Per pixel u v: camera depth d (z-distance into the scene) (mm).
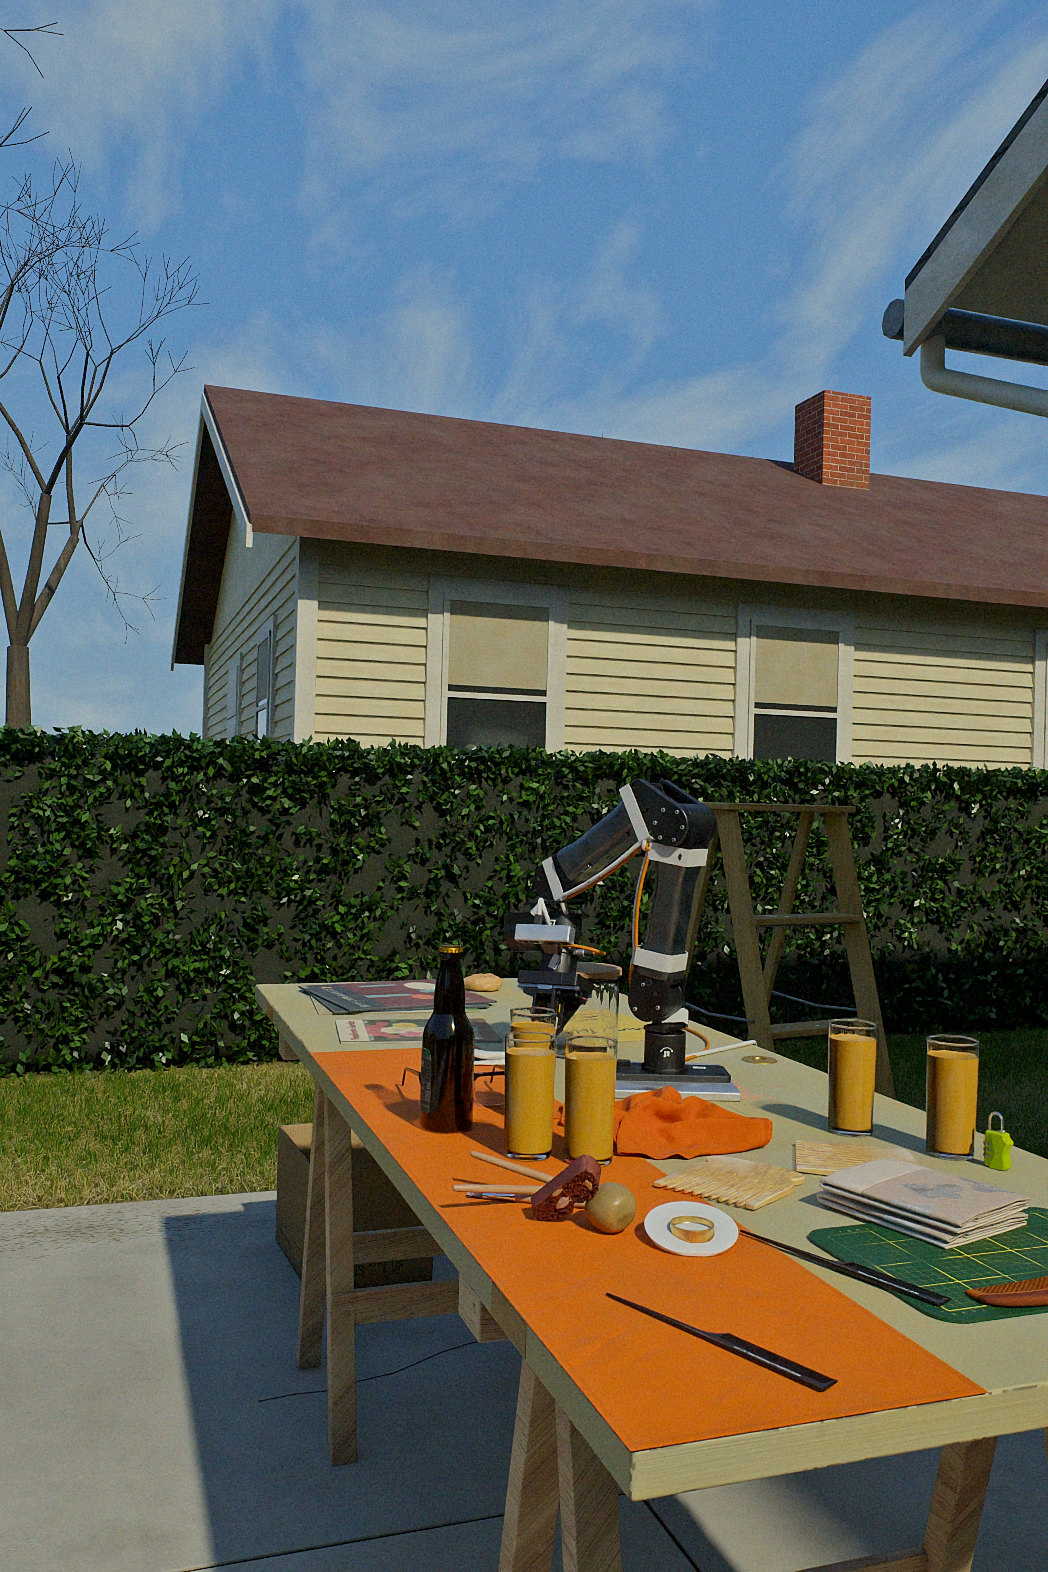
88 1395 2369
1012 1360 931
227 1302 2818
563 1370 904
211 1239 3213
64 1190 3561
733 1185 1315
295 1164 3031
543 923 1954
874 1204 1220
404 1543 1924
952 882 6491
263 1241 3208
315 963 5375
